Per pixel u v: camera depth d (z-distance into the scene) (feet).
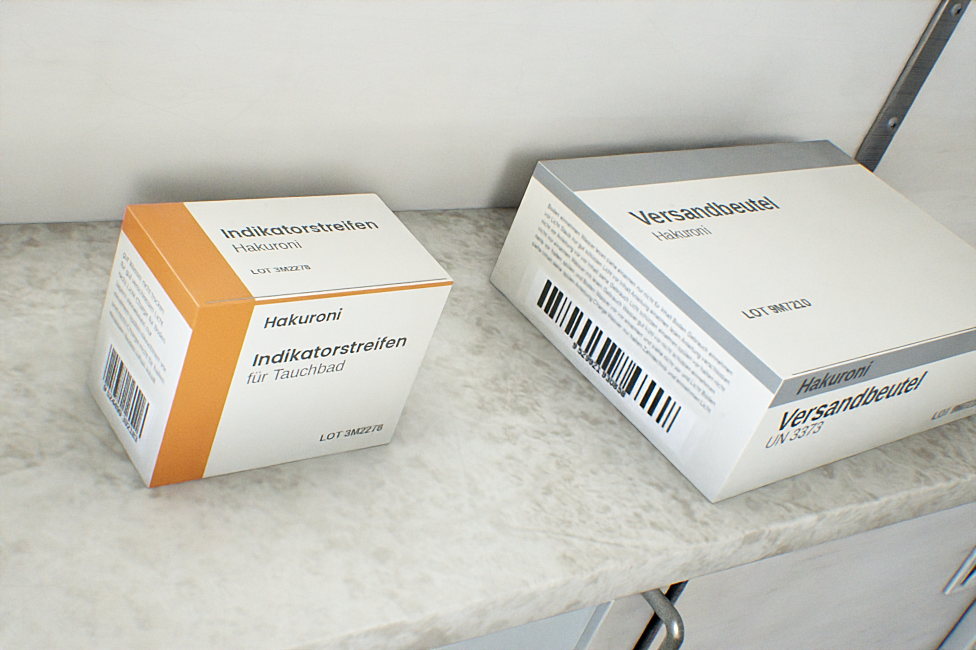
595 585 1.514
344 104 1.810
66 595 1.228
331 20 1.712
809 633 4.043
